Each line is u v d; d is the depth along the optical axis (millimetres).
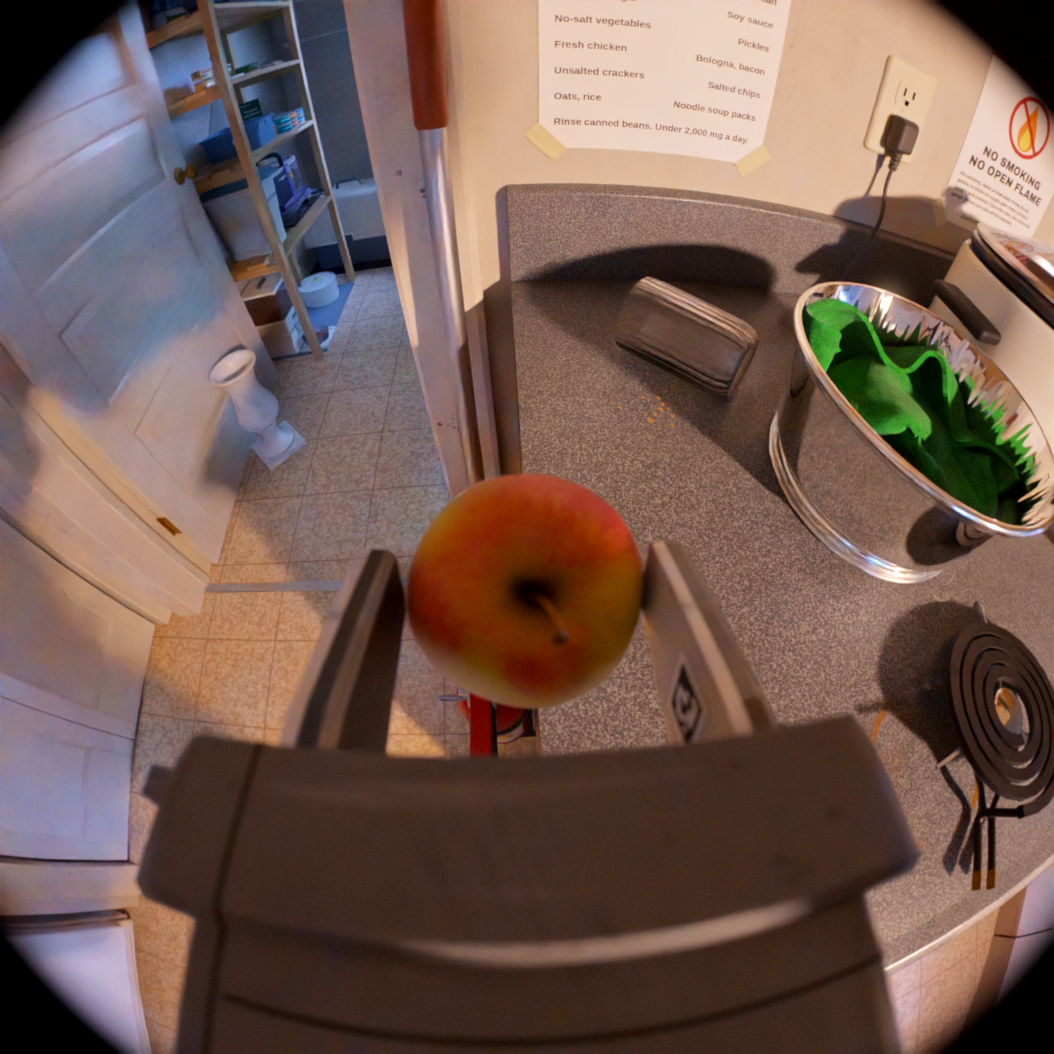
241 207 1201
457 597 97
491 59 259
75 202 557
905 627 246
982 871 154
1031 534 162
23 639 658
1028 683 195
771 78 257
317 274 2018
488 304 485
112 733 895
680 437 327
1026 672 200
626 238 401
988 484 244
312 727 64
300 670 1133
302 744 61
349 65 1537
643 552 279
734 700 68
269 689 1102
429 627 100
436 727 1066
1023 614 241
